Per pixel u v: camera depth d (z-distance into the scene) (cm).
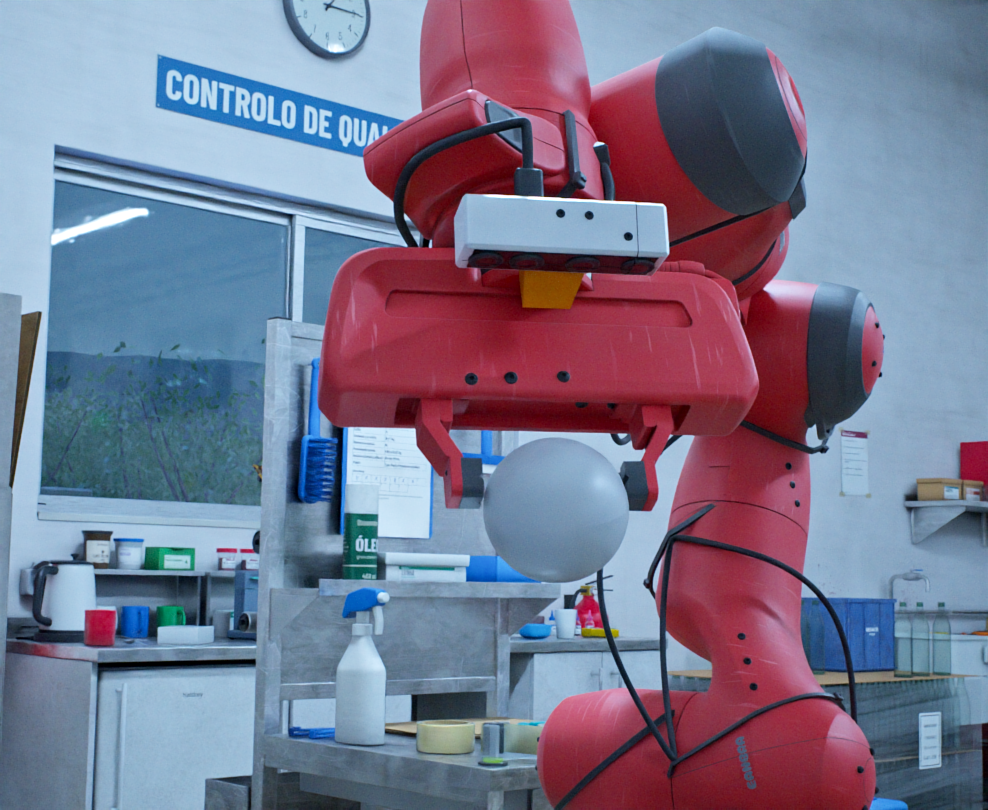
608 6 630.2
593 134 77.4
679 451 642.8
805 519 123.0
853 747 109.6
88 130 470.3
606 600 608.4
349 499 292.4
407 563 296.8
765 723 110.6
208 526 489.6
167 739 409.8
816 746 108.6
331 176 530.9
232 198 513.2
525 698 497.7
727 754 110.5
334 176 531.7
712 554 119.0
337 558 304.1
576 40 80.5
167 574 461.9
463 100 69.7
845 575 715.0
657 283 74.0
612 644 112.2
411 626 315.4
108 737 398.5
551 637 528.3
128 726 402.4
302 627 297.5
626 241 67.6
